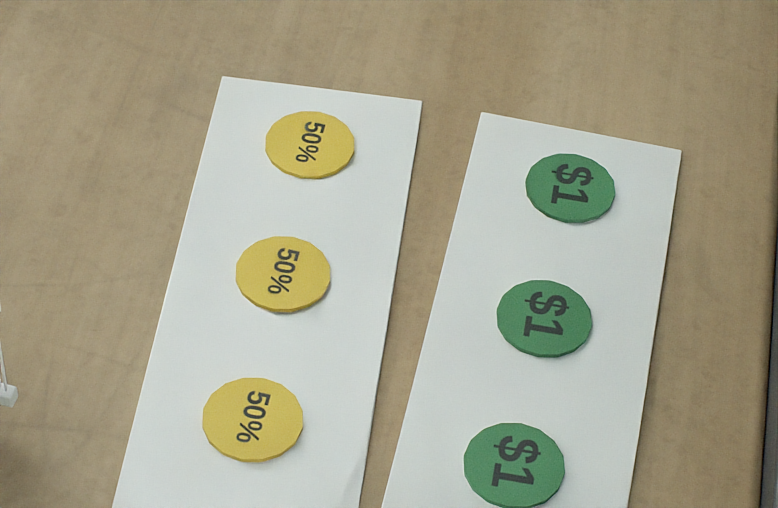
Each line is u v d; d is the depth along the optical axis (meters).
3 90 0.419
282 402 0.365
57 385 0.368
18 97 0.418
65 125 0.413
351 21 0.438
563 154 0.411
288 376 0.371
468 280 0.389
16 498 0.351
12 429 0.361
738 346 0.382
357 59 0.430
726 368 0.379
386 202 0.401
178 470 0.356
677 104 0.426
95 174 0.404
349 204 0.400
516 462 0.359
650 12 0.446
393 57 0.431
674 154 0.414
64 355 0.373
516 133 0.416
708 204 0.407
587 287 0.389
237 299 0.383
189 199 0.401
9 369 0.370
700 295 0.391
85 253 0.390
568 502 0.355
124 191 0.401
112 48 0.429
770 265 0.397
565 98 0.426
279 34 0.434
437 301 0.385
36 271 0.386
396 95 0.424
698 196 0.408
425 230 0.398
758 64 0.436
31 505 0.350
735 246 0.400
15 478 0.354
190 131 0.413
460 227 0.398
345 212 0.399
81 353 0.373
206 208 0.398
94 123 0.414
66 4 0.438
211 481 0.354
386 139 0.413
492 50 0.434
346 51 0.432
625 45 0.438
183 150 0.410
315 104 0.419
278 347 0.375
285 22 0.437
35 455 0.357
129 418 0.364
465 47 0.435
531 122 0.418
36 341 0.375
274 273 0.386
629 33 0.441
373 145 0.412
